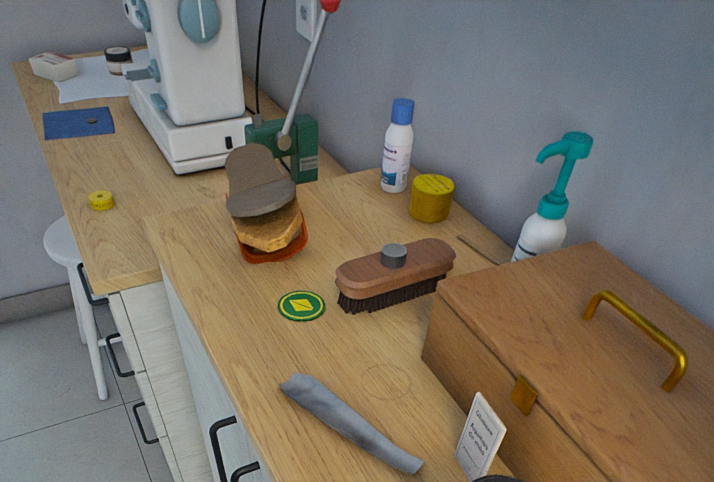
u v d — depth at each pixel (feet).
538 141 2.105
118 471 5.082
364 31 2.875
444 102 2.506
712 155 1.571
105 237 2.999
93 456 5.183
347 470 1.647
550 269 1.745
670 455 1.286
